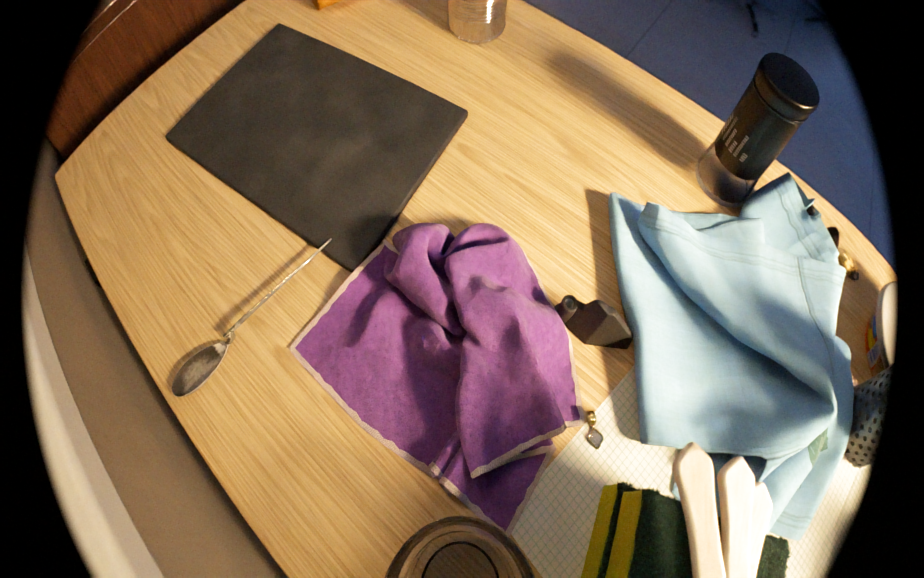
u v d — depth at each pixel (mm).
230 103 422
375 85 426
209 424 298
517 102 425
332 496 280
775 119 286
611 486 263
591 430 294
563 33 472
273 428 298
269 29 486
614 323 297
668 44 1627
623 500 237
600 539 249
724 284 316
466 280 299
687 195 378
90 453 150
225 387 310
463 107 423
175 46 628
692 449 194
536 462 286
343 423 299
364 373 310
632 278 329
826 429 266
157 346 323
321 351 318
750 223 342
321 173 380
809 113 270
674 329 322
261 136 401
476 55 455
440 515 275
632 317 312
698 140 406
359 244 350
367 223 358
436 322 313
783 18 1774
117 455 225
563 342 312
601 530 253
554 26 477
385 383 307
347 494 280
